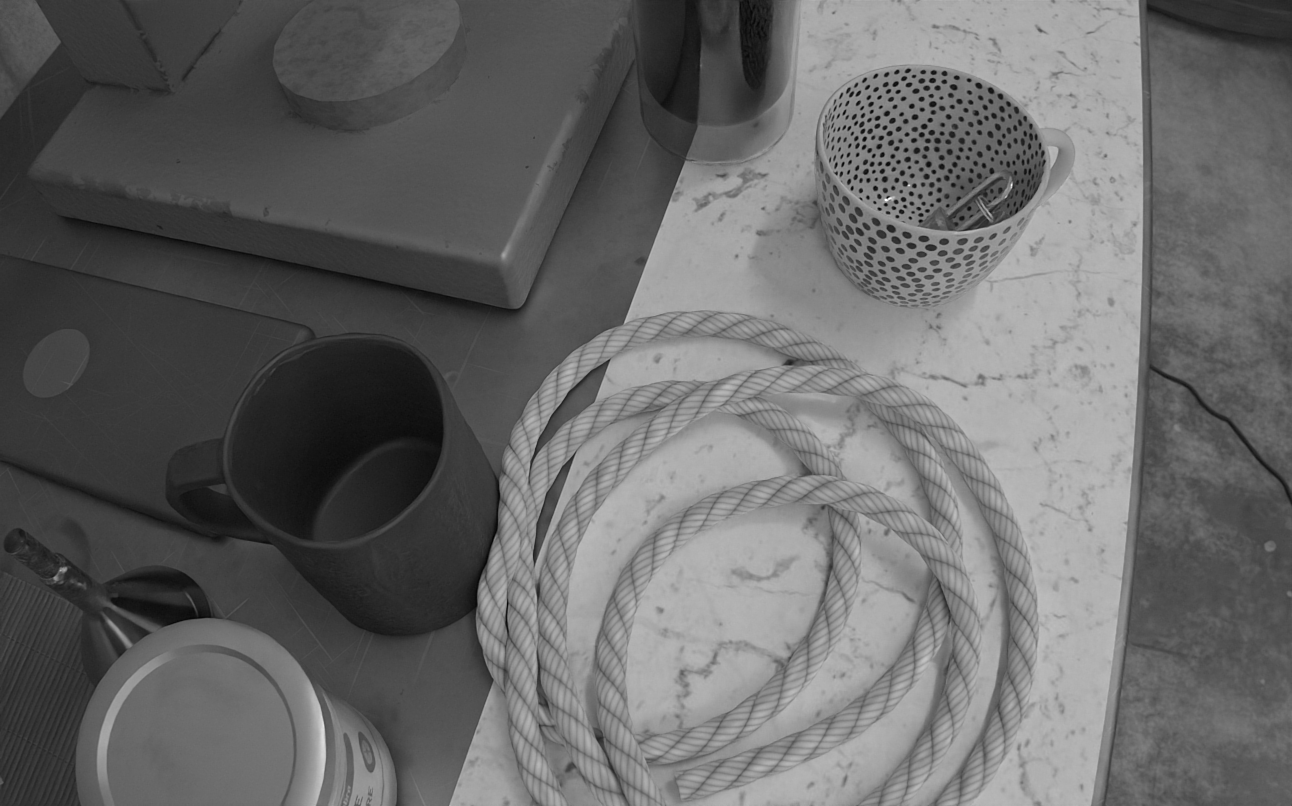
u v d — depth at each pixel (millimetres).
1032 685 366
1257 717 1167
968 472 397
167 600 376
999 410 423
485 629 370
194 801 271
